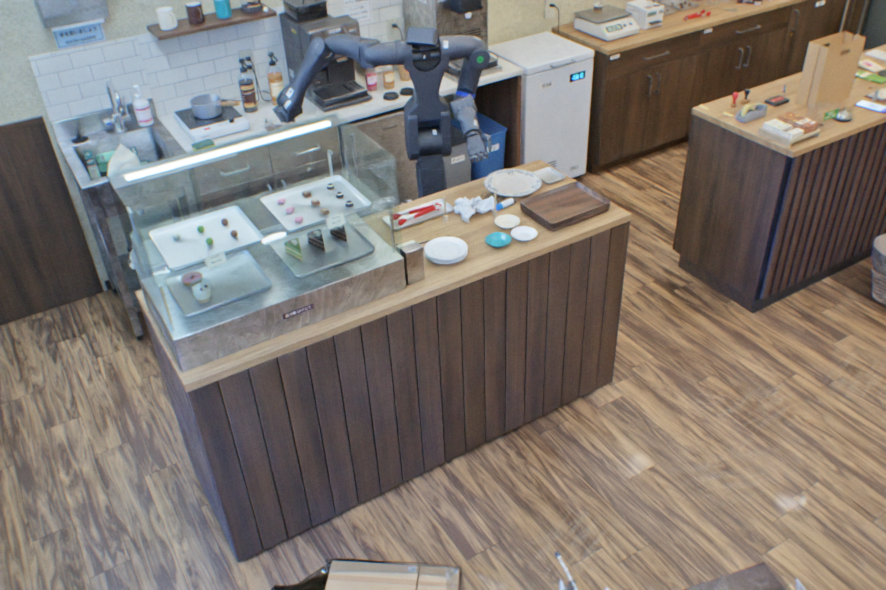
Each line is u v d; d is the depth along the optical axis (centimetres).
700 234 423.4
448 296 288.6
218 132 391.3
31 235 414.6
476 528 310.3
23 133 389.0
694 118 400.0
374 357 284.3
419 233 314.0
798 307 413.0
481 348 311.8
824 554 294.4
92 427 364.0
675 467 330.6
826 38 386.3
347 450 300.6
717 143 392.4
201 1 402.9
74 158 382.3
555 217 314.6
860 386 364.3
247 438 272.0
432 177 378.8
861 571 288.0
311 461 293.5
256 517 292.9
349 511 319.5
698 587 188.7
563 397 356.6
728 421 350.3
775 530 303.7
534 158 503.5
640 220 488.5
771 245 387.8
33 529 318.9
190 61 413.4
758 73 568.0
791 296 420.7
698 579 288.2
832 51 375.5
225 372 253.6
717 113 392.4
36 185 403.9
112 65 394.8
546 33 513.8
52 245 422.8
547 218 314.3
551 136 501.9
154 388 383.6
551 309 322.3
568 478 328.3
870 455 331.4
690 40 516.9
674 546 299.9
